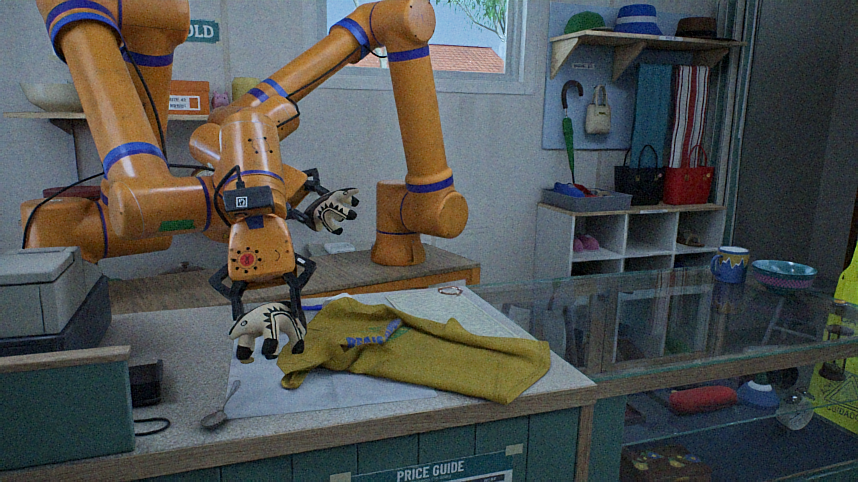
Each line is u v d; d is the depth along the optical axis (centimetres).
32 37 212.9
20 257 93.7
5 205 221.1
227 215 93.9
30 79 215.3
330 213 125.5
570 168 290.1
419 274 196.2
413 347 112.1
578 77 285.9
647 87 280.5
